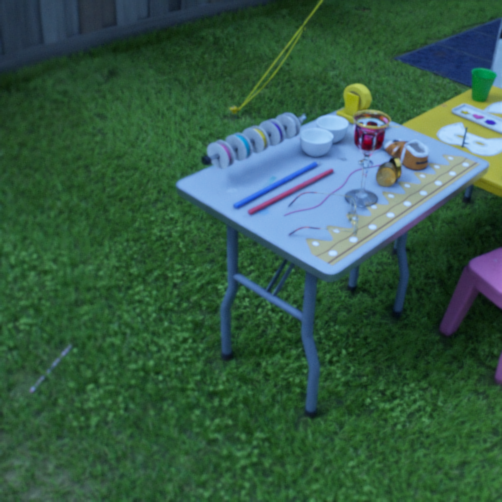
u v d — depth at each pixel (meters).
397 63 3.726
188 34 3.746
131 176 2.397
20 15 2.919
